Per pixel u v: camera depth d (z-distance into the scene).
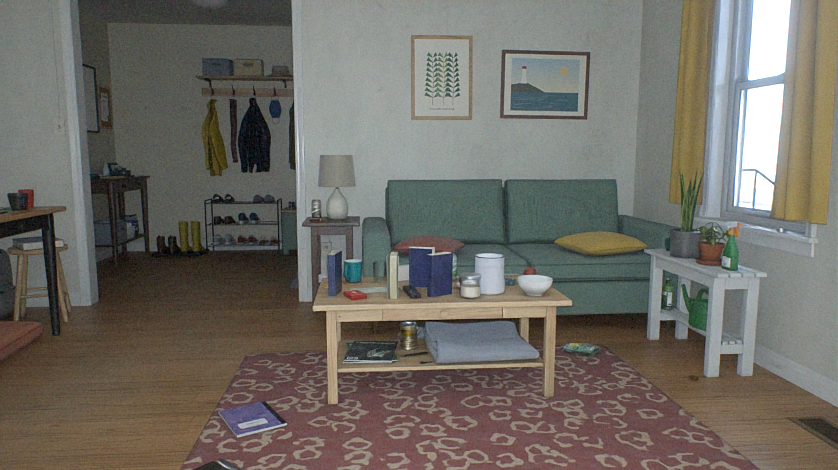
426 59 4.135
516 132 4.269
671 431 2.271
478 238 4.000
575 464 2.029
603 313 3.577
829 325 2.560
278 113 6.389
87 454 2.101
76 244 4.093
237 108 6.389
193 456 2.082
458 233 3.978
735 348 2.826
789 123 2.619
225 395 2.609
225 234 6.550
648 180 4.171
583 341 3.375
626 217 4.151
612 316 3.896
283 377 2.815
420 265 2.713
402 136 4.203
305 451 2.116
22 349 3.226
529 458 2.068
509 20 4.163
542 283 2.519
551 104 4.250
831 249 2.545
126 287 4.722
